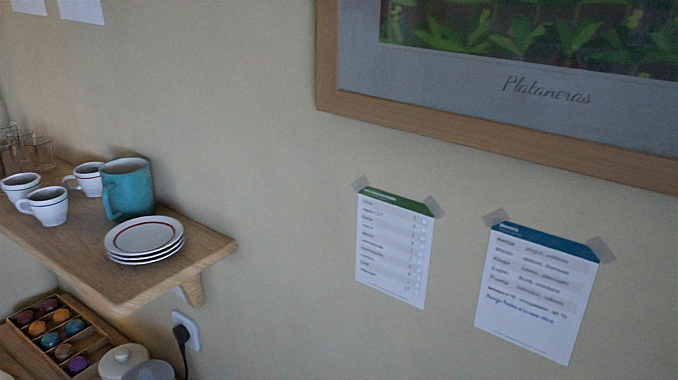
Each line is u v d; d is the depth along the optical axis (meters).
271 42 0.600
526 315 0.519
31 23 0.964
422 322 0.615
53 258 0.745
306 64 0.579
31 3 0.934
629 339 0.461
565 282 0.479
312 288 0.725
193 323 0.995
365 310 0.672
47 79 1.010
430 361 0.631
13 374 1.123
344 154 0.593
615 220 0.430
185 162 0.810
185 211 0.866
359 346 0.707
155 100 0.798
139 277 0.704
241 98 0.670
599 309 0.468
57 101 1.019
